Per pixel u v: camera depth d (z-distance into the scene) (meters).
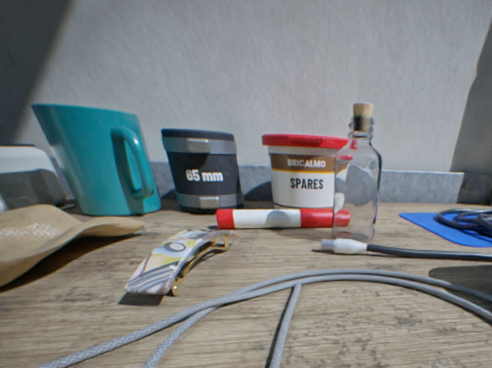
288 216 0.256
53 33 0.288
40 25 0.283
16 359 0.093
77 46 0.296
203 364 0.095
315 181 0.290
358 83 0.359
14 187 0.257
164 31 0.302
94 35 0.294
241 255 0.193
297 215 0.258
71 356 0.090
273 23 0.314
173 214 0.297
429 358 0.103
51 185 0.302
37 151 0.290
